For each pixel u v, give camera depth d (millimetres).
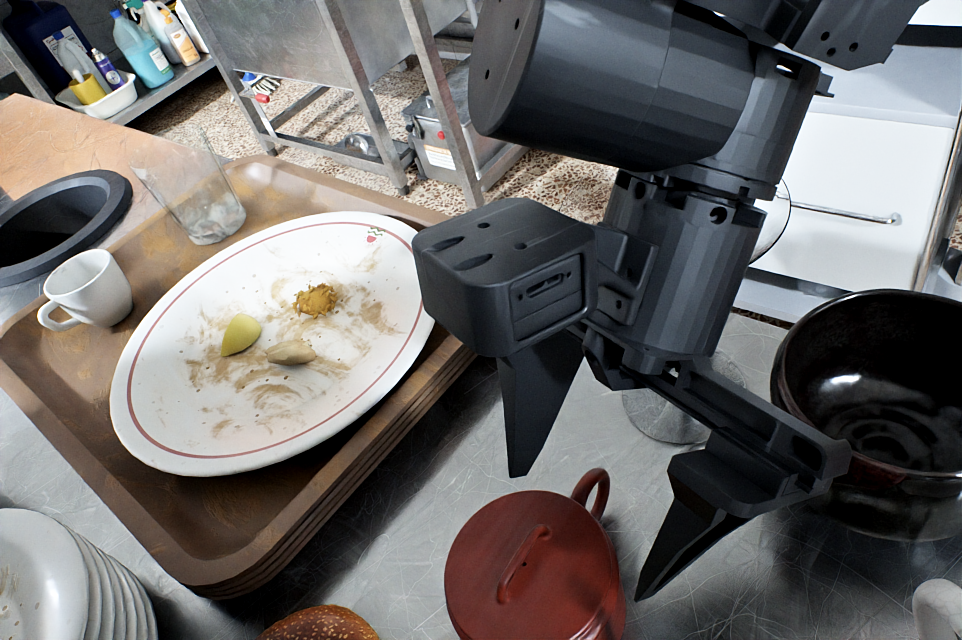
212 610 425
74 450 496
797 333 359
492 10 221
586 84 195
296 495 444
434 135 2134
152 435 482
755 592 357
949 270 1351
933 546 352
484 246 206
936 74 1064
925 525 314
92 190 888
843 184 1161
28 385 565
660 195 238
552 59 188
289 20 2066
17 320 634
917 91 1046
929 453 367
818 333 378
